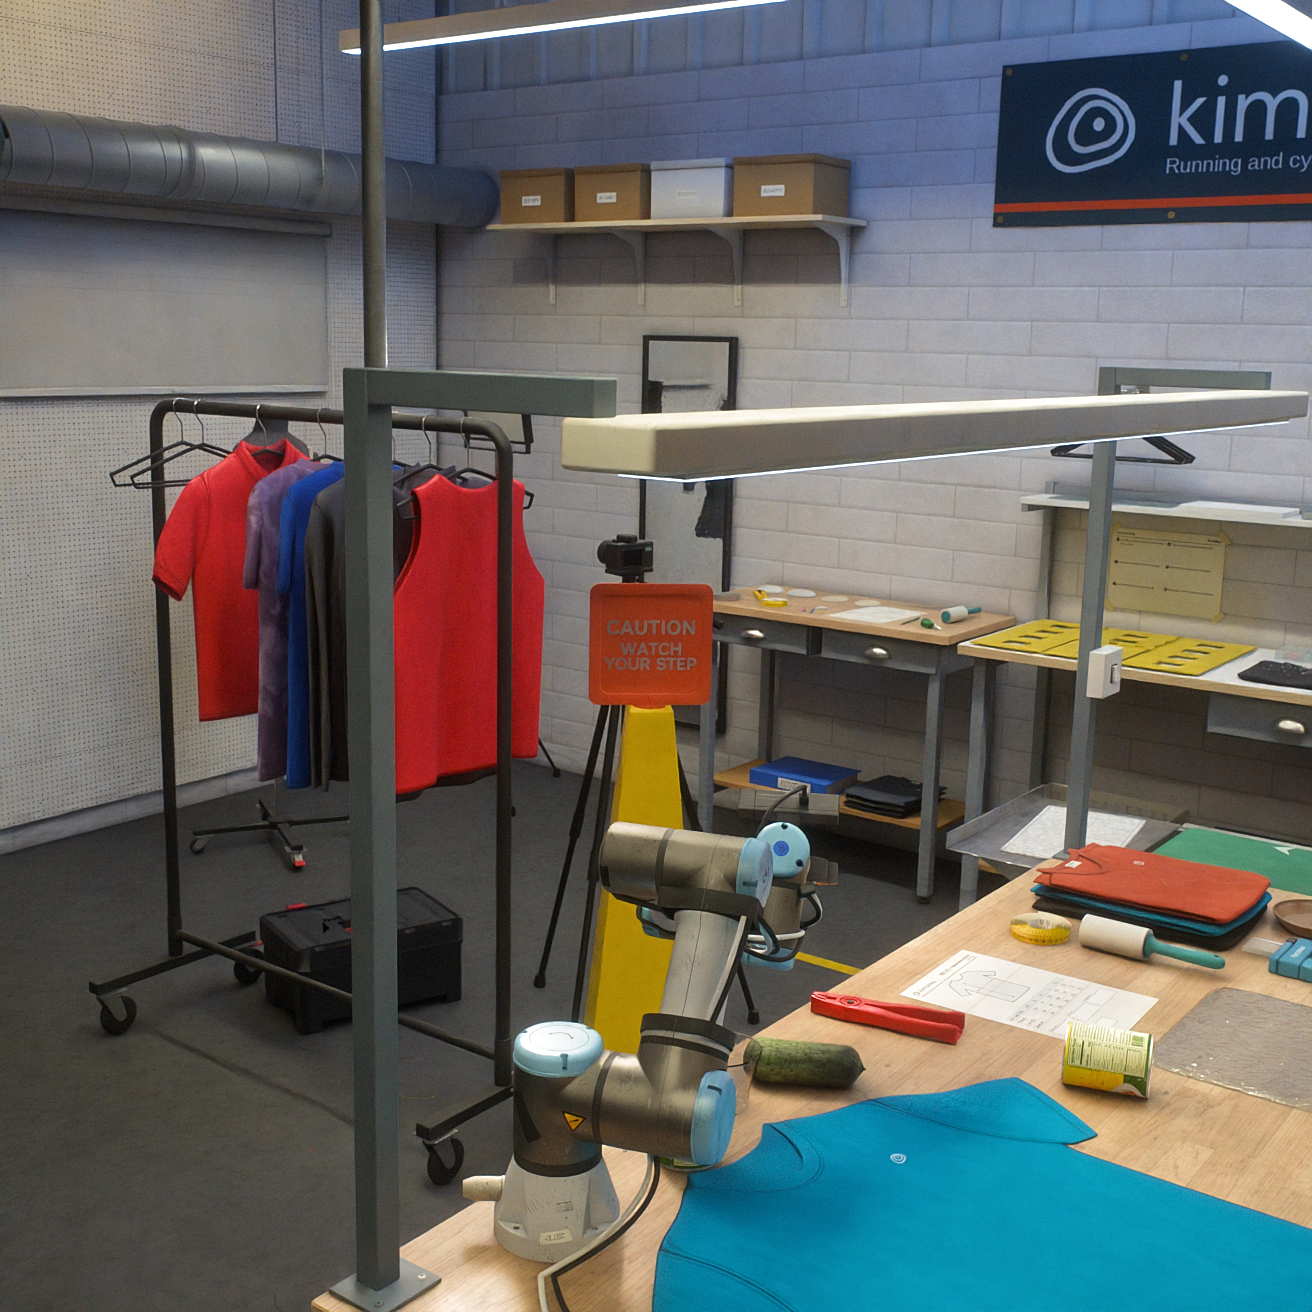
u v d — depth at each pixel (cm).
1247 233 472.2
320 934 418.7
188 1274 306.3
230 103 576.1
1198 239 480.8
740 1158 175.9
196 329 574.7
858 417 139.1
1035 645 476.5
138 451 564.7
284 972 393.6
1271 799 491.3
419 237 658.8
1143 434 198.1
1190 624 498.7
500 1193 159.8
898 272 542.1
